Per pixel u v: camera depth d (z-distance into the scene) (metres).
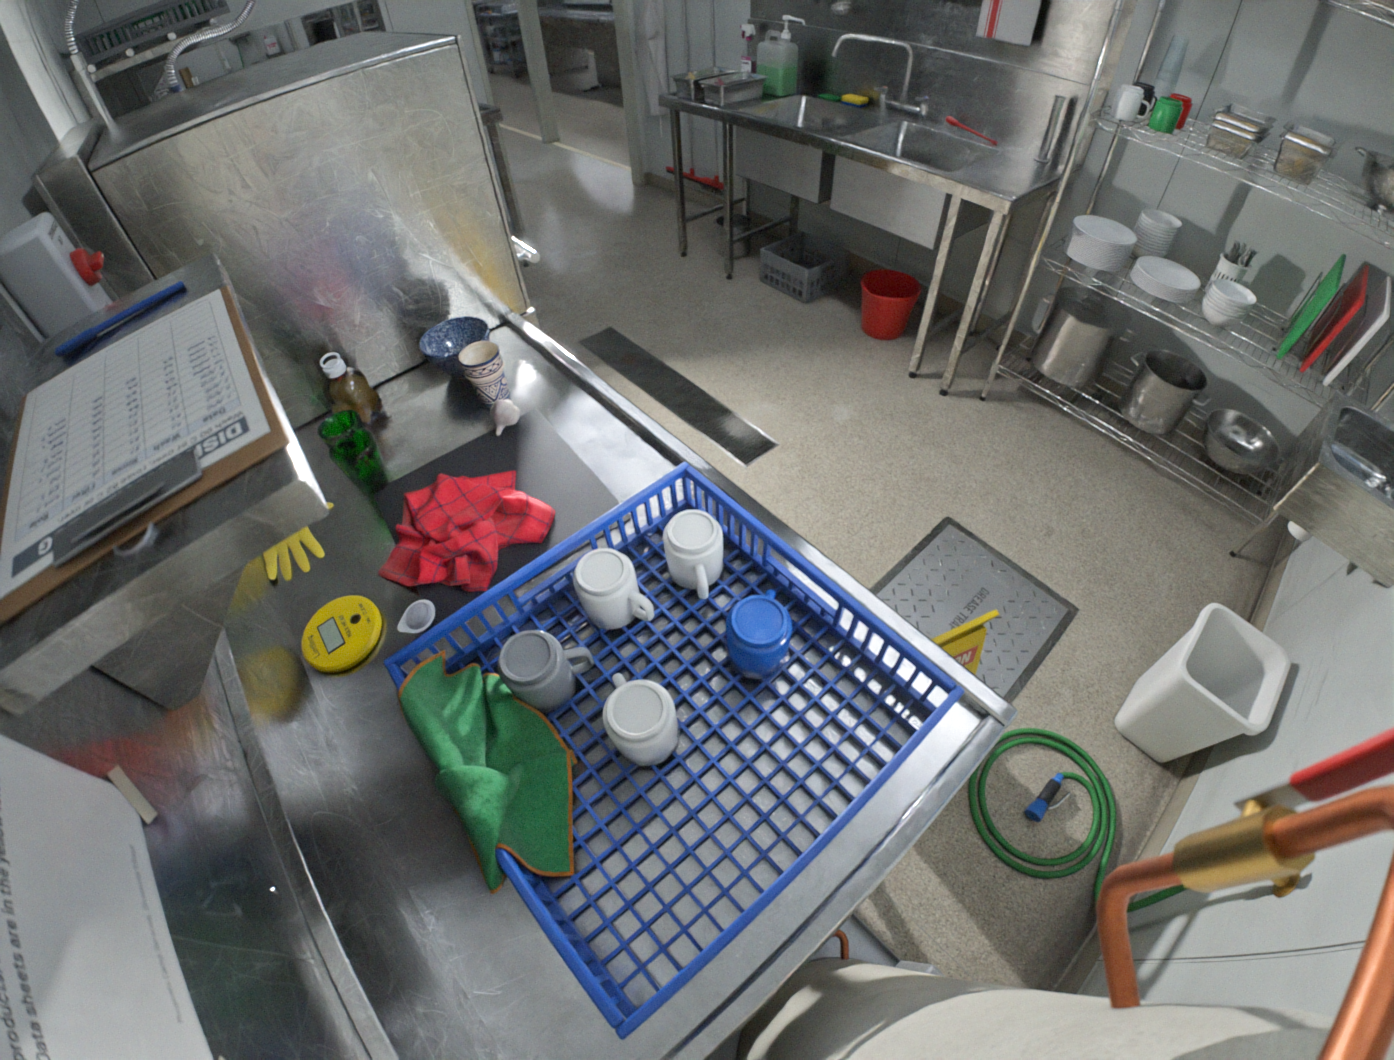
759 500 2.119
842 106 2.493
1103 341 1.999
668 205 3.854
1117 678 1.617
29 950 0.167
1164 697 1.301
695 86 2.533
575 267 3.313
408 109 0.906
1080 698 1.587
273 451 0.332
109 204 0.686
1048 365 2.192
